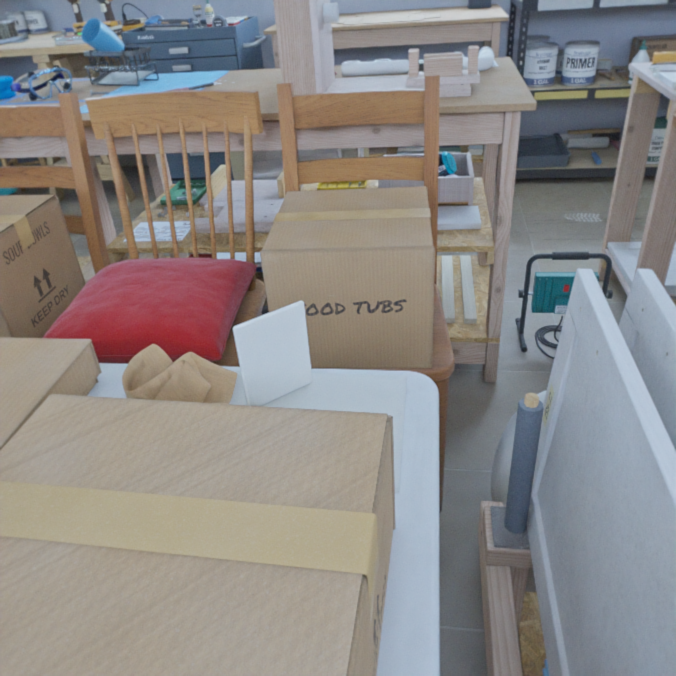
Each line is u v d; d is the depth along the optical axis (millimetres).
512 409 1841
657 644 496
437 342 1355
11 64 3997
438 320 1432
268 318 702
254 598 372
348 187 2129
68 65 3297
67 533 423
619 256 2242
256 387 735
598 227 2890
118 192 1580
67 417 532
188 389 714
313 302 1214
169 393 701
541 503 914
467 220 1818
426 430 697
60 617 370
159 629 359
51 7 3773
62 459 488
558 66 3367
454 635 1262
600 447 672
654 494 506
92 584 388
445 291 2089
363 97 1449
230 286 1435
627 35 3446
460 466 1659
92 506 442
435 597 523
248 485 451
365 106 1460
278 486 448
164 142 1677
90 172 1612
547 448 894
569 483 779
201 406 533
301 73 1589
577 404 772
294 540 405
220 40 3028
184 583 384
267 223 1872
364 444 479
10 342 797
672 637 471
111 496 449
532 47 3112
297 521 418
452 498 1567
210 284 1405
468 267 2227
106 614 370
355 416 508
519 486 900
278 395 761
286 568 388
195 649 347
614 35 3454
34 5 3779
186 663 341
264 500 437
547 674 1012
